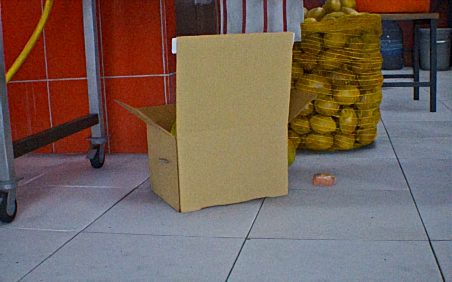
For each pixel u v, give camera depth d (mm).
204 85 1173
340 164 1577
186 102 1169
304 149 1791
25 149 1250
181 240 1055
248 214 1188
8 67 1877
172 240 1057
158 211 1235
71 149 1885
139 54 1772
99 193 1396
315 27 1664
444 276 833
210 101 1190
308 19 1695
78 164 1726
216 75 1177
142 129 1818
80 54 1813
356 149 1754
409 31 5092
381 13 2379
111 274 913
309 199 1269
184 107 1171
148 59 1769
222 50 1165
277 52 1216
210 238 1059
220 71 1178
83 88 1834
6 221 1178
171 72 1797
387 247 966
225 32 1606
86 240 1072
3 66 1157
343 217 1136
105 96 1825
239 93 1211
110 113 1830
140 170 1615
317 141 1727
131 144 1835
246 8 1577
